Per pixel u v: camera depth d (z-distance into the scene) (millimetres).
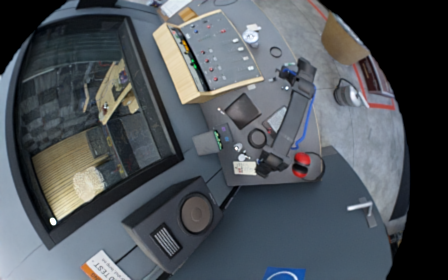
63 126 1654
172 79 642
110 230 391
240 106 645
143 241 286
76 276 255
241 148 776
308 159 503
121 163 2680
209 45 491
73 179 2332
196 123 770
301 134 531
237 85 553
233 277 419
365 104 254
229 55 490
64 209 2071
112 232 395
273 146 321
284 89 477
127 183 448
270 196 791
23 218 156
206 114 799
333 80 551
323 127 867
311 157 542
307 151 545
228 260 513
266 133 648
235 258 506
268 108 578
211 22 403
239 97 623
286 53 360
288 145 300
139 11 393
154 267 497
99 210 364
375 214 167
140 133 2497
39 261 164
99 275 318
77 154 2393
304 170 535
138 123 2400
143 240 286
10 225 104
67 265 244
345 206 349
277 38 331
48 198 1801
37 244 179
